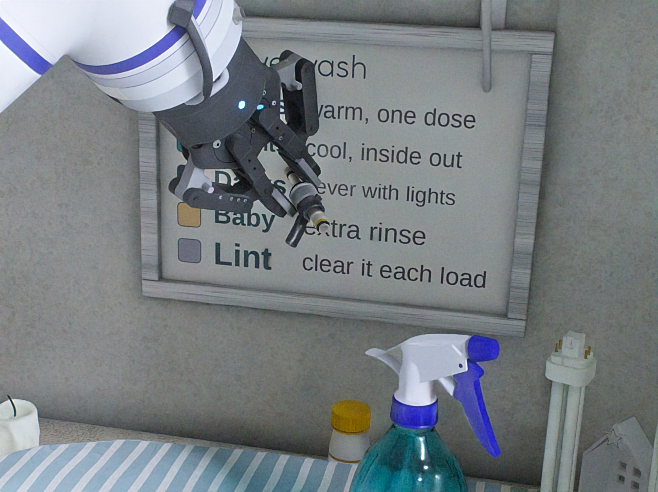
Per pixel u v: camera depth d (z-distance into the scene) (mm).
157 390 1181
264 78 649
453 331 1083
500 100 993
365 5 1004
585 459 976
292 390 1144
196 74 586
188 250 1111
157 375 1175
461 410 1107
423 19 996
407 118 1018
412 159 1029
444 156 1021
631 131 985
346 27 994
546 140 1005
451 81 998
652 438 1070
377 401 1125
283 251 1087
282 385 1145
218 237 1099
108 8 528
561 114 994
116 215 1128
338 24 995
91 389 1200
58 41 527
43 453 905
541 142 986
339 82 1022
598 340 1052
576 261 1033
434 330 1087
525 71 980
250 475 880
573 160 1005
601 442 961
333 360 1122
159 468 887
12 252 1170
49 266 1165
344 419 1008
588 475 983
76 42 544
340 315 1083
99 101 1094
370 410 1023
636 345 1045
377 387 1120
